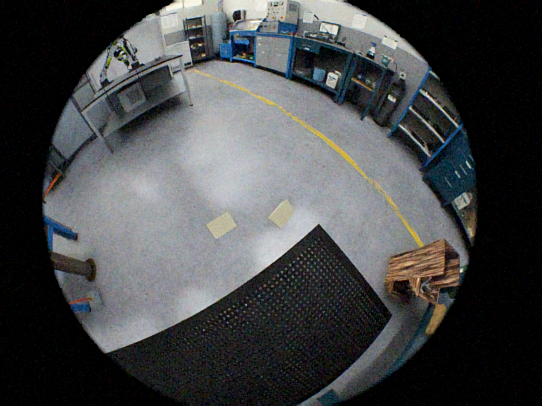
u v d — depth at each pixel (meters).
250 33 1.790
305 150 1.218
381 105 1.436
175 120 1.429
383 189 1.080
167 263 0.766
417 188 1.131
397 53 0.766
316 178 1.085
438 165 0.922
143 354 0.429
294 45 1.507
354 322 0.617
